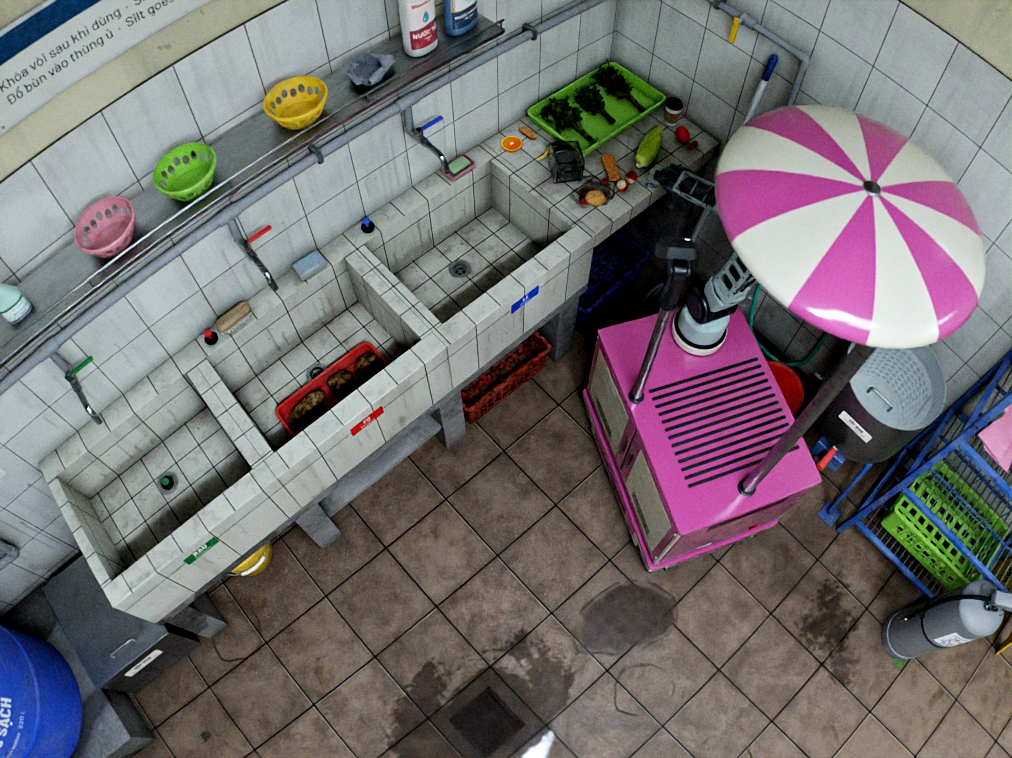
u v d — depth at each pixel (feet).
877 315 3.754
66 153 4.742
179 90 5.146
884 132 4.389
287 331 7.948
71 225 5.218
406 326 7.437
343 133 6.708
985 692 7.667
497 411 9.834
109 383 6.762
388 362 7.937
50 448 6.657
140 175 5.433
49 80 4.202
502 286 7.550
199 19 4.835
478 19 6.224
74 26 4.064
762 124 4.446
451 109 7.721
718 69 7.810
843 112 4.517
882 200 3.997
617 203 8.065
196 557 6.488
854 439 7.307
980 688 7.703
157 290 6.459
